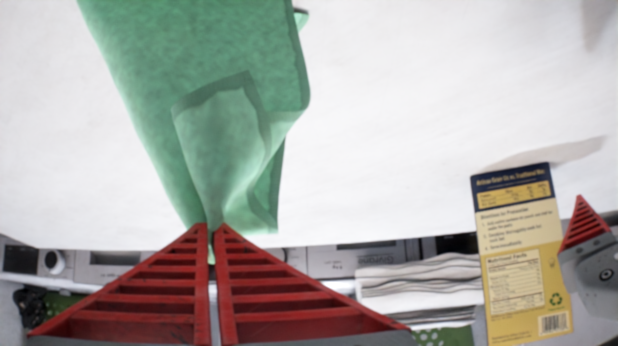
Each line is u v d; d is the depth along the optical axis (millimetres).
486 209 490
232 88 144
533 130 405
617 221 915
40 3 219
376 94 340
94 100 328
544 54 288
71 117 350
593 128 402
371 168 481
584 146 446
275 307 95
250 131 145
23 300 1061
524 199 476
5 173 465
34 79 291
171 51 178
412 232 769
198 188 141
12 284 1146
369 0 244
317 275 945
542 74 312
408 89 334
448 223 726
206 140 138
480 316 1524
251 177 153
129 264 1048
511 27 262
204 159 138
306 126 386
